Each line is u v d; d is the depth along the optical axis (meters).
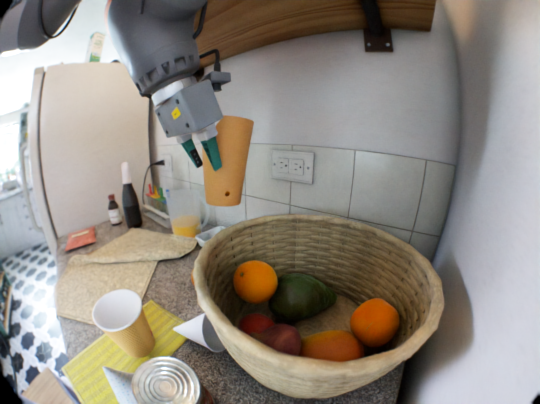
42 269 1.018
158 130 0.815
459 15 0.125
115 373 0.106
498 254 0.103
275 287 0.290
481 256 0.137
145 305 0.303
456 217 0.247
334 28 0.311
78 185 0.534
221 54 0.463
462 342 0.104
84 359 0.129
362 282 0.342
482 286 0.115
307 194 0.464
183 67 0.189
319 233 0.389
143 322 0.203
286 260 0.402
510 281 0.070
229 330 0.133
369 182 0.378
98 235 0.533
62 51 0.618
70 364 0.101
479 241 0.151
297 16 0.279
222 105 0.551
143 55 0.152
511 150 0.094
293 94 0.424
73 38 0.572
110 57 1.172
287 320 0.311
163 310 0.303
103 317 0.183
